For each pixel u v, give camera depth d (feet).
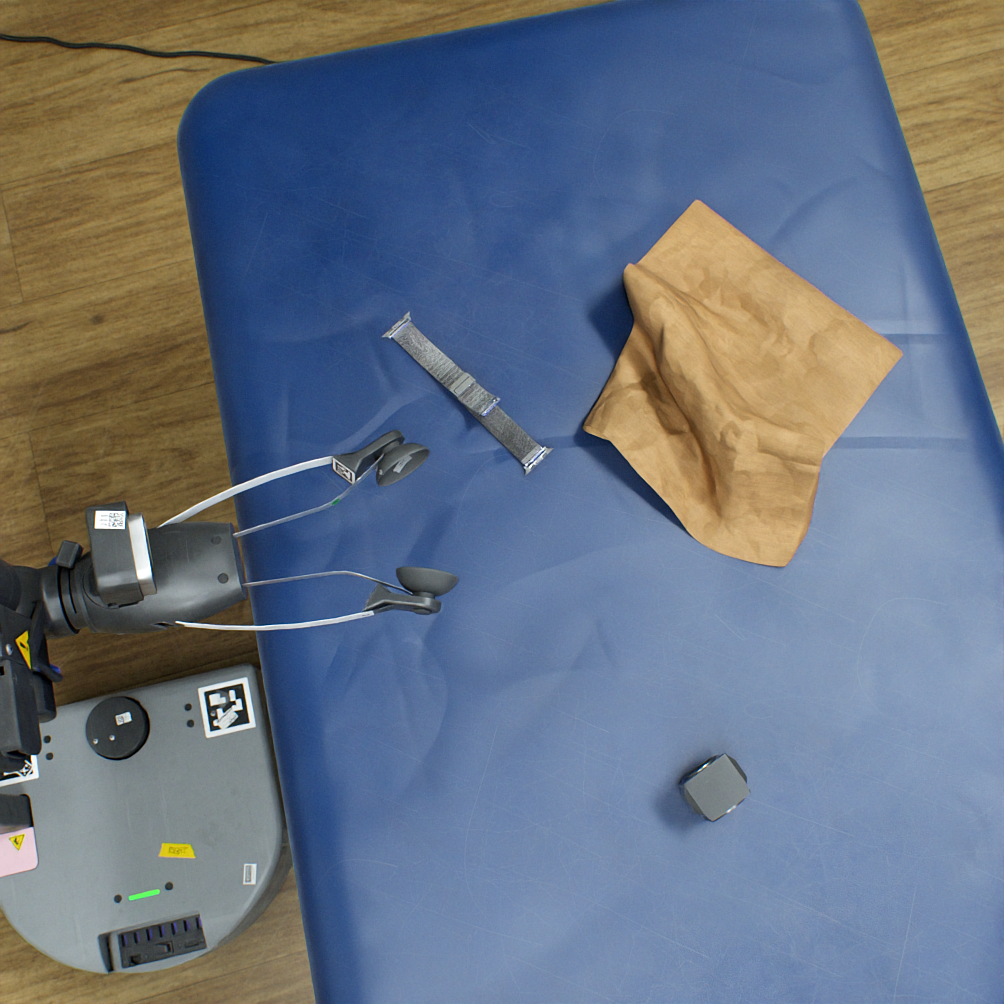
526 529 3.509
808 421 3.532
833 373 3.595
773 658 3.419
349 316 3.670
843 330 3.614
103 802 4.974
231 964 5.321
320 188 3.776
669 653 3.422
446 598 3.460
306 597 3.467
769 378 3.579
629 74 3.878
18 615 2.400
